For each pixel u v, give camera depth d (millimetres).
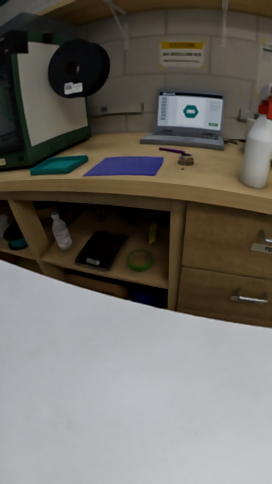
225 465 156
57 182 439
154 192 412
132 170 447
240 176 415
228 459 162
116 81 735
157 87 737
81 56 364
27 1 328
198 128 760
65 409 205
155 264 778
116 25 520
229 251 514
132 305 344
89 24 510
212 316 744
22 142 451
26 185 462
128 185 413
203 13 441
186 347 289
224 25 436
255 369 257
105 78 455
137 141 706
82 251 799
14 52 265
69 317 319
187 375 256
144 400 228
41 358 257
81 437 179
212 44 547
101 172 443
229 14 421
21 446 147
